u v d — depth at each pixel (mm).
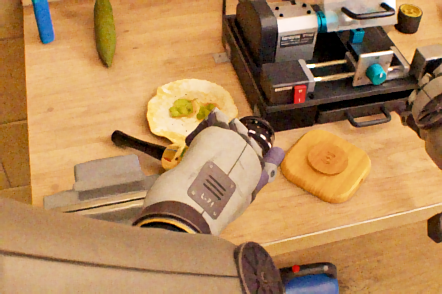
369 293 1327
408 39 988
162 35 971
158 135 792
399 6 992
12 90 1185
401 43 979
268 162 542
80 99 858
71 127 817
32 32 969
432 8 1061
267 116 790
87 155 782
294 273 1197
